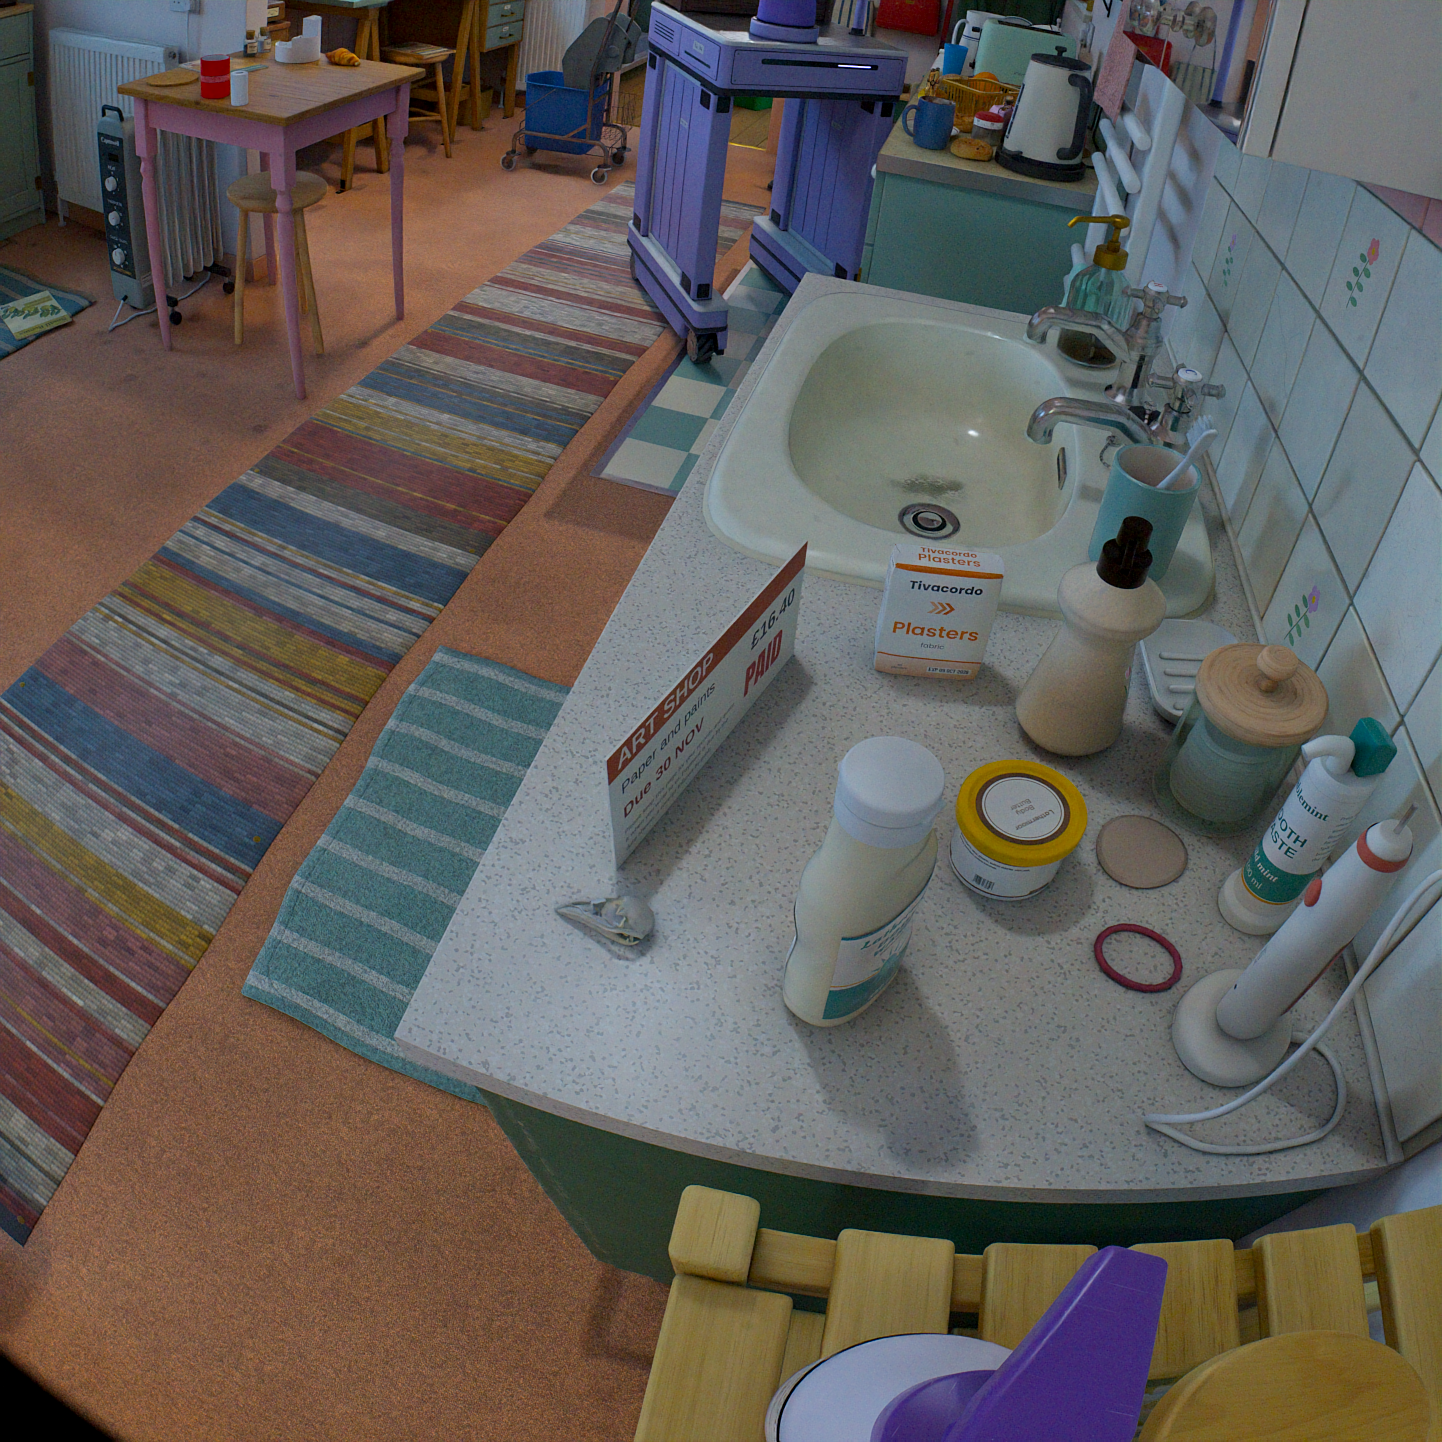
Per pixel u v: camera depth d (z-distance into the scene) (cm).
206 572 144.2
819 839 47.2
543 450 217.3
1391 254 63.5
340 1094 66.7
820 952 32.9
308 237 295.6
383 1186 56.7
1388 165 54.3
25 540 127.8
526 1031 31.0
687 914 40.3
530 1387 36.5
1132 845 49.3
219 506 162.5
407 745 126.1
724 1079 31.4
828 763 52.9
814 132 316.9
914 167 185.1
